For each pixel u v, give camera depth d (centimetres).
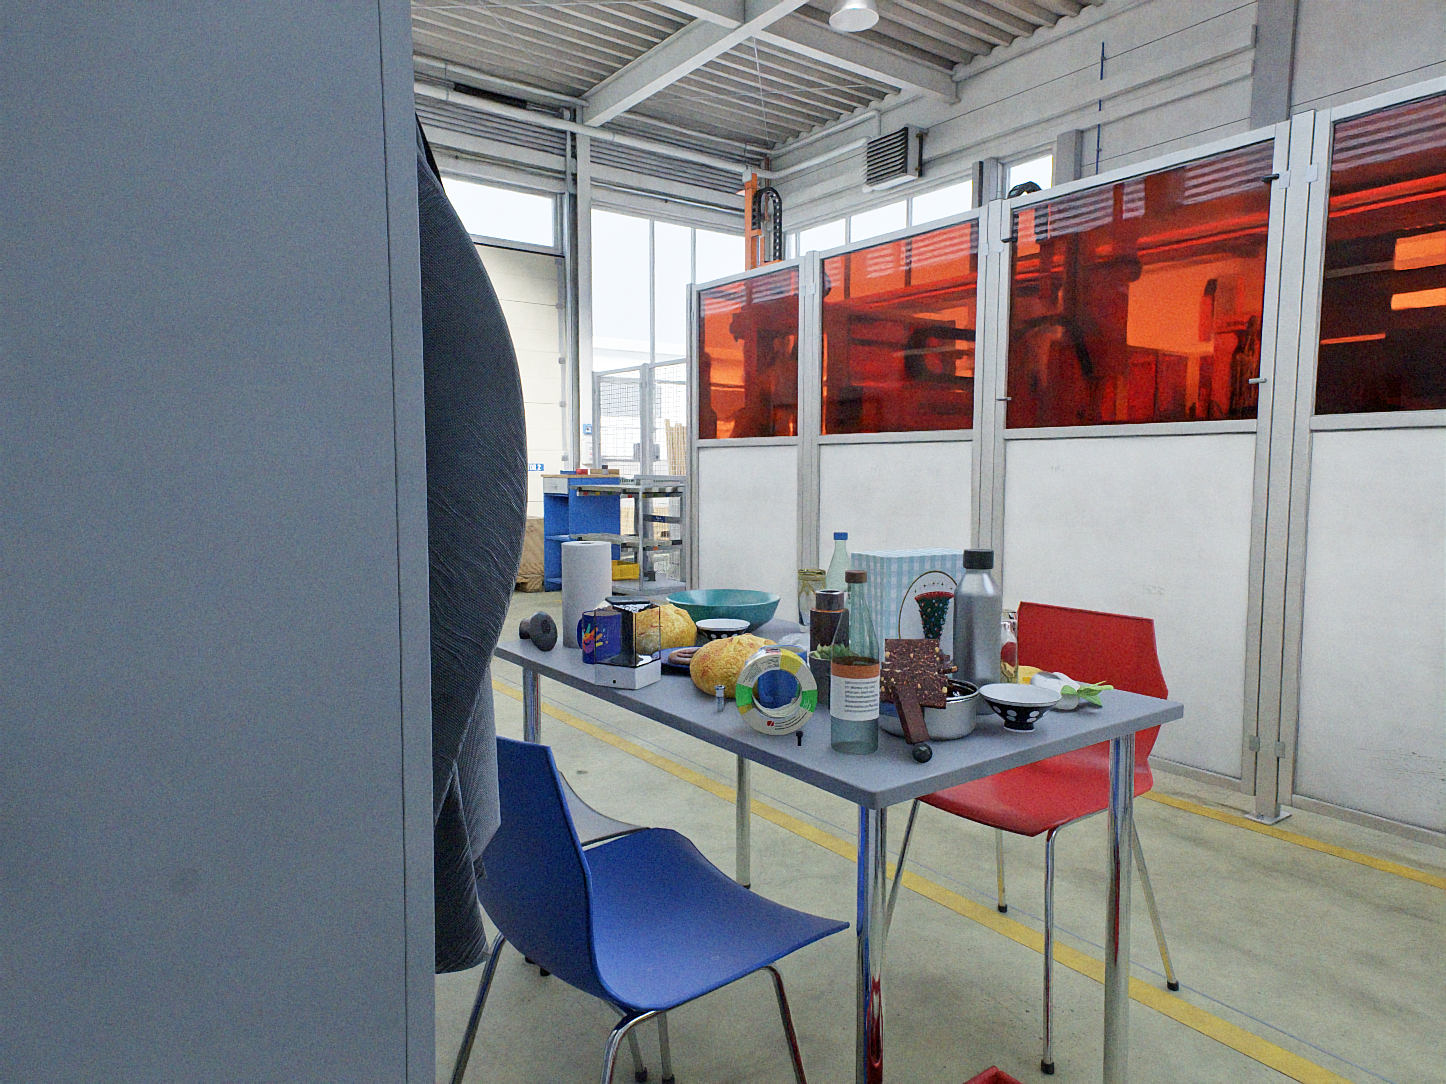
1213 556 316.1
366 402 56.9
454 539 71.5
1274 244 295.8
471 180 1161.1
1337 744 289.9
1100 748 210.5
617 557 820.4
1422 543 270.5
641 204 1288.9
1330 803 291.8
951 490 402.5
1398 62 788.9
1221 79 887.0
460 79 1128.4
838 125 1275.2
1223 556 313.5
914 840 284.6
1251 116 871.1
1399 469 274.0
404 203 57.5
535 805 112.9
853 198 1269.7
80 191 48.1
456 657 71.3
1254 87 868.5
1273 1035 191.1
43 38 47.0
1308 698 295.5
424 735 60.3
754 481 510.8
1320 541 290.7
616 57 1103.5
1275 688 301.2
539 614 205.8
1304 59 842.5
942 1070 178.2
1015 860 271.1
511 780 115.1
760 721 140.5
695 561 556.5
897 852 275.8
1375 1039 190.9
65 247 47.9
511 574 74.3
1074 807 183.4
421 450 59.0
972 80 1116.4
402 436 58.3
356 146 55.7
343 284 55.7
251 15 52.1
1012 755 132.9
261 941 55.5
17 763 48.1
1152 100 938.9
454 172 1143.3
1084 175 1006.7
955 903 244.2
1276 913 241.9
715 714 152.2
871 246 432.8
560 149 1222.9
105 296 49.0
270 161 53.1
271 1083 56.4
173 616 51.6
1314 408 290.2
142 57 49.4
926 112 1173.1
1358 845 285.7
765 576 506.9
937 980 208.4
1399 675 276.4
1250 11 872.4
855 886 253.6
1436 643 269.1
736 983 206.7
